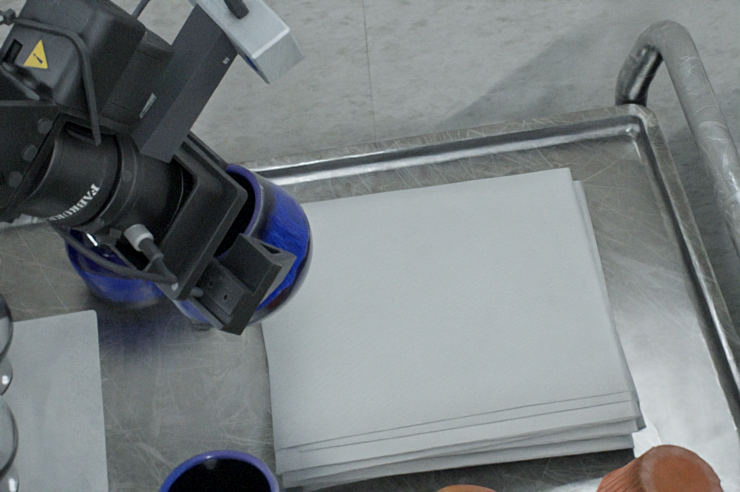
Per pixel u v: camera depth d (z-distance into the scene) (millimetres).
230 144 1599
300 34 1536
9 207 1049
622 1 1565
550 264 1410
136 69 1051
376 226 1444
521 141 1545
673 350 1399
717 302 1408
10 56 1052
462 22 1553
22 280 1474
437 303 1391
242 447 1358
